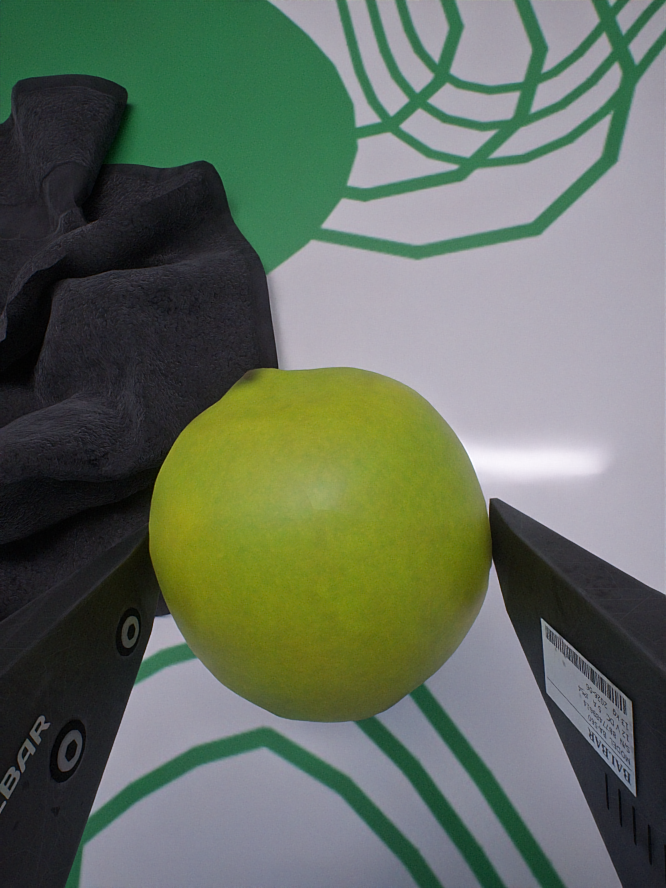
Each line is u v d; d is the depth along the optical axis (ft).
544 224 0.768
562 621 0.275
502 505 0.355
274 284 0.807
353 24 0.900
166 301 0.720
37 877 0.253
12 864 0.238
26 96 0.847
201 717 0.679
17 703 0.241
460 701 0.642
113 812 0.668
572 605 0.262
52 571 0.737
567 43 0.833
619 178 0.769
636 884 0.242
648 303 0.721
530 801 0.609
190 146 0.889
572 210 0.767
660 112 0.783
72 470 0.616
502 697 0.637
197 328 0.734
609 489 0.674
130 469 0.645
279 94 0.888
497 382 0.725
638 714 0.222
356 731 0.651
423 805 0.623
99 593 0.301
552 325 0.733
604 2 0.840
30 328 0.752
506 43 0.848
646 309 0.720
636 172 0.767
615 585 0.258
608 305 0.728
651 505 0.663
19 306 0.709
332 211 0.822
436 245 0.785
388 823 0.623
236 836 0.643
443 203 0.799
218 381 0.726
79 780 0.283
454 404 0.727
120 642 0.320
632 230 0.748
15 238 0.865
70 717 0.276
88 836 0.666
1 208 0.883
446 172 0.810
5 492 0.609
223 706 0.679
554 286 0.745
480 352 0.738
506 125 0.814
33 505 0.656
